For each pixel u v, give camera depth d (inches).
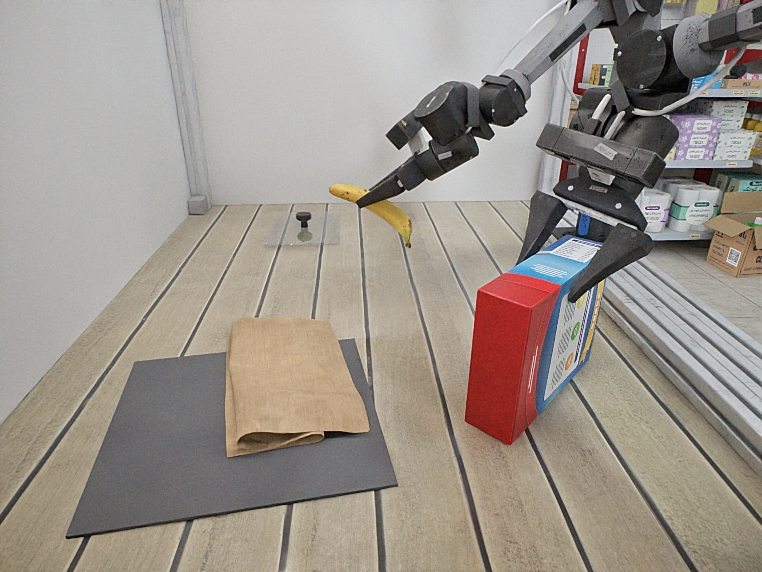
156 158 40.47
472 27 45.38
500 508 18.15
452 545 16.81
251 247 40.75
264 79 46.28
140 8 37.87
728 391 21.65
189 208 47.92
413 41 45.61
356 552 16.58
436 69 46.74
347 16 44.43
